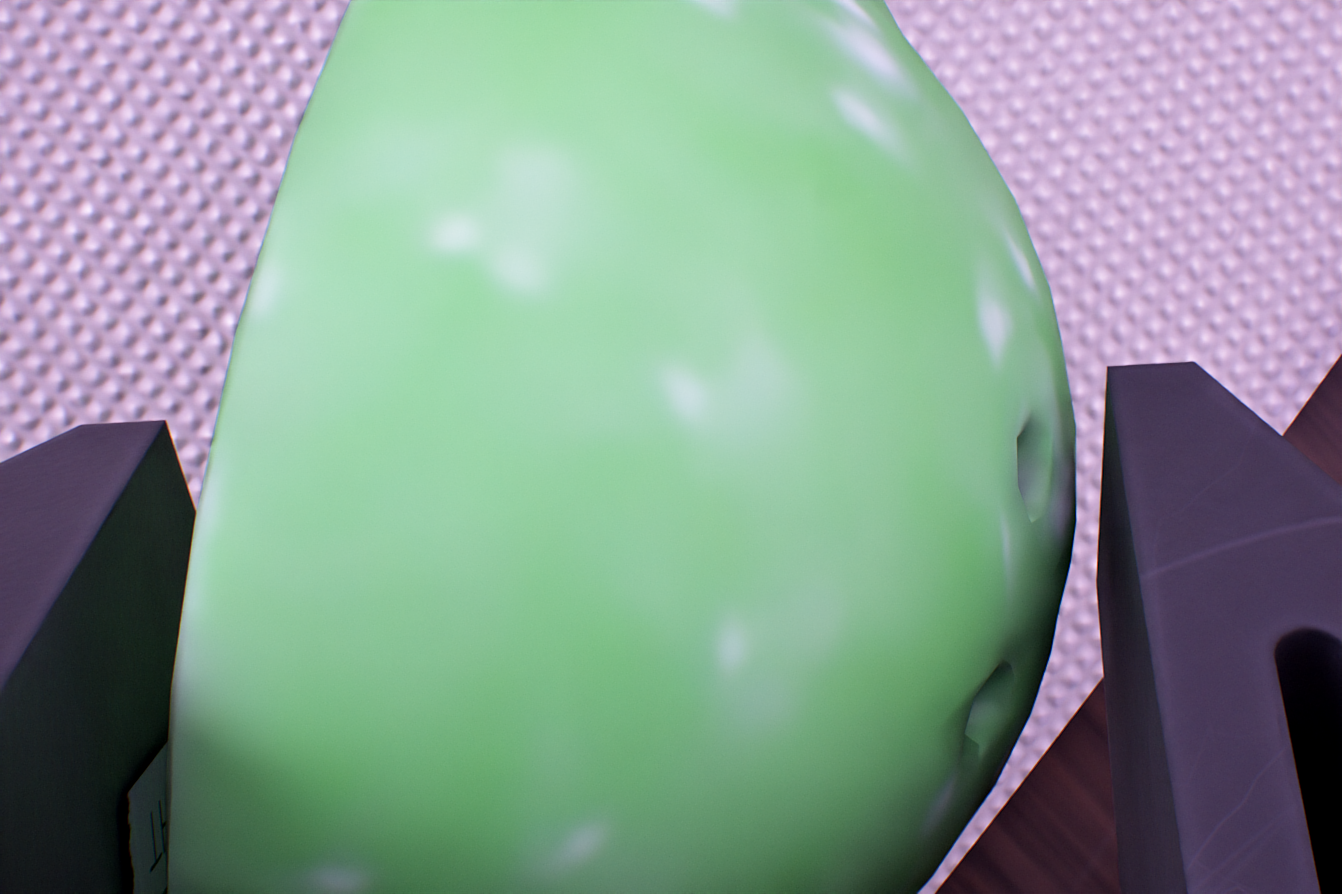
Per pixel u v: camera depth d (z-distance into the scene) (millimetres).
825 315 113
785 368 111
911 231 118
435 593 106
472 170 109
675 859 112
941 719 119
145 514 123
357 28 112
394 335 107
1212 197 171
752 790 113
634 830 111
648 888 113
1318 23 171
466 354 107
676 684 109
